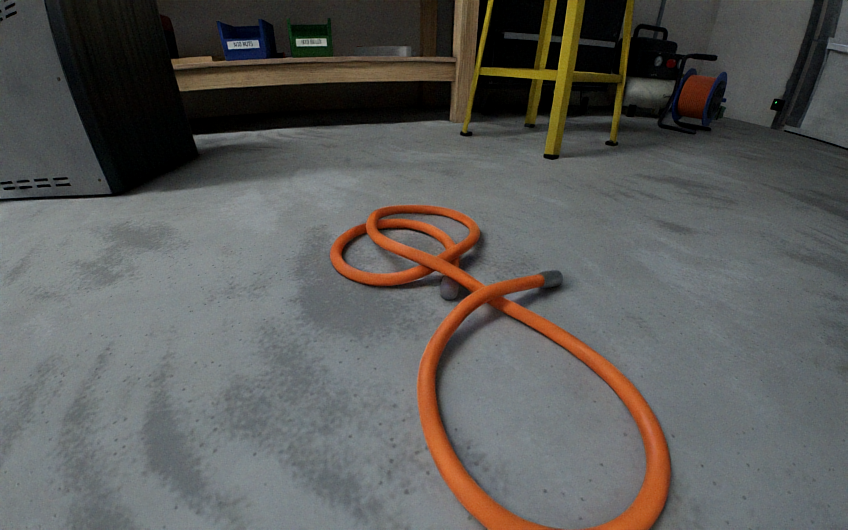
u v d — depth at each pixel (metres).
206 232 0.489
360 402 0.250
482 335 0.314
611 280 0.393
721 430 0.225
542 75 0.827
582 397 0.255
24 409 0.223
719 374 0.270
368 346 0.300
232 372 0.271
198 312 0.334
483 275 0.399
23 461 0.188
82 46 0.502
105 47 0.551
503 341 0.307
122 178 0.626
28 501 0.166
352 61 1.117
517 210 0.569
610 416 0.240
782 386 0.255
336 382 0.266
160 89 0.708
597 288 0.379
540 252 0.448
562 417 0.240
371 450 0.219
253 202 0.591
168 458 0.206
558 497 0.193
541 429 0.232
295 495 0.192
